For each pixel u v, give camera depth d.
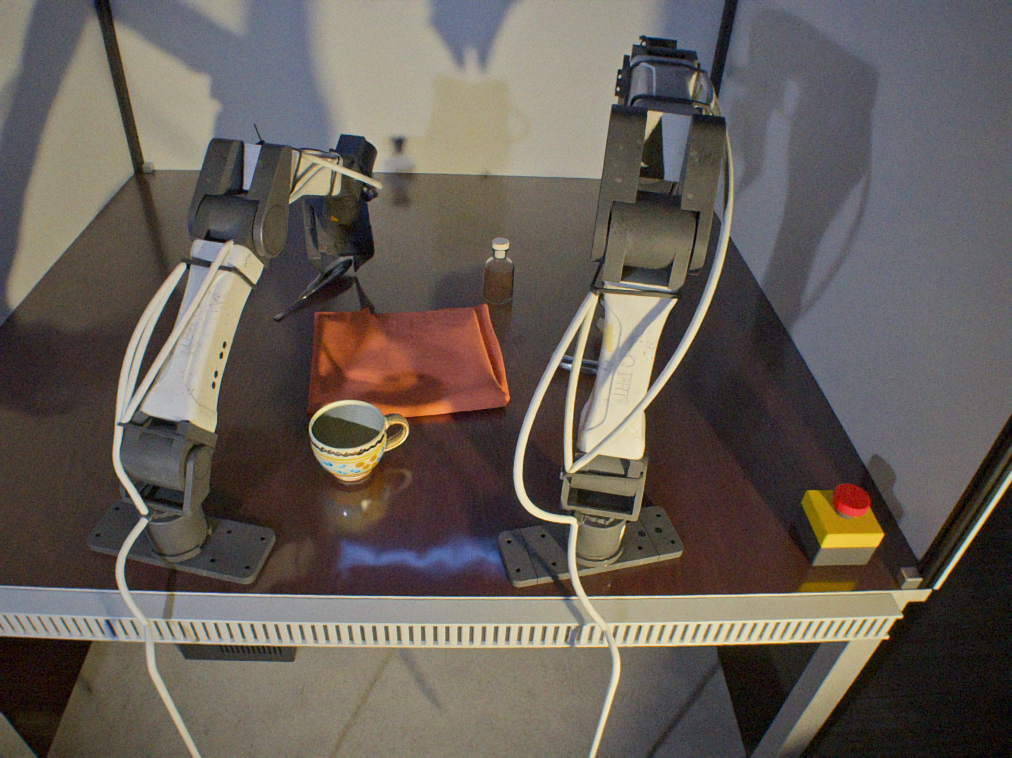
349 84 1.493
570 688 1.363
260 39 1.429
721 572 0.801
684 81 0.656
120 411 0.718
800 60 1.130
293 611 0.742
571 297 1.236
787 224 1.185
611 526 0.758
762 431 0.989
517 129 1.564
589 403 0.730
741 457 0.947
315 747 1.251
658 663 1.411
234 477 0.880
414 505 0.859
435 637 0.761
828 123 1.044
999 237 0.695
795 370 1.103
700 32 1.446
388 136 1.565
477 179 1.605
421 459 0.920
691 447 0.958
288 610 0.743
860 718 1.567
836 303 1.025
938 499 0.788
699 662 1.415
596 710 1.330
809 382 1.081
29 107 1.154
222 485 0.869
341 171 0.888
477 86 1.504
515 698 1.343
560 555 0.798
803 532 0.834
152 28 1.405
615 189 0.572
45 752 1.423
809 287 1.108
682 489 0.898
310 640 0.755
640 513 0.851
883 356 0.905
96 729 1.246
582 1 1.406
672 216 0.573
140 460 0.714
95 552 0.781
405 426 0.895
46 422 0.938
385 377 1.031
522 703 1.336
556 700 1.343
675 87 0.632
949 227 0.774
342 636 0.751
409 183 1.573
